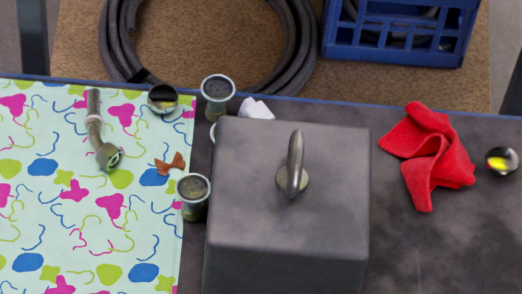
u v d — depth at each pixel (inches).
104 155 84.74
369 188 78.27
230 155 79.13
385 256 83.10
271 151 79.28
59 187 85.26
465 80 108.20
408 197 85.10
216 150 79.41
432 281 82.30
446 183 85.00
